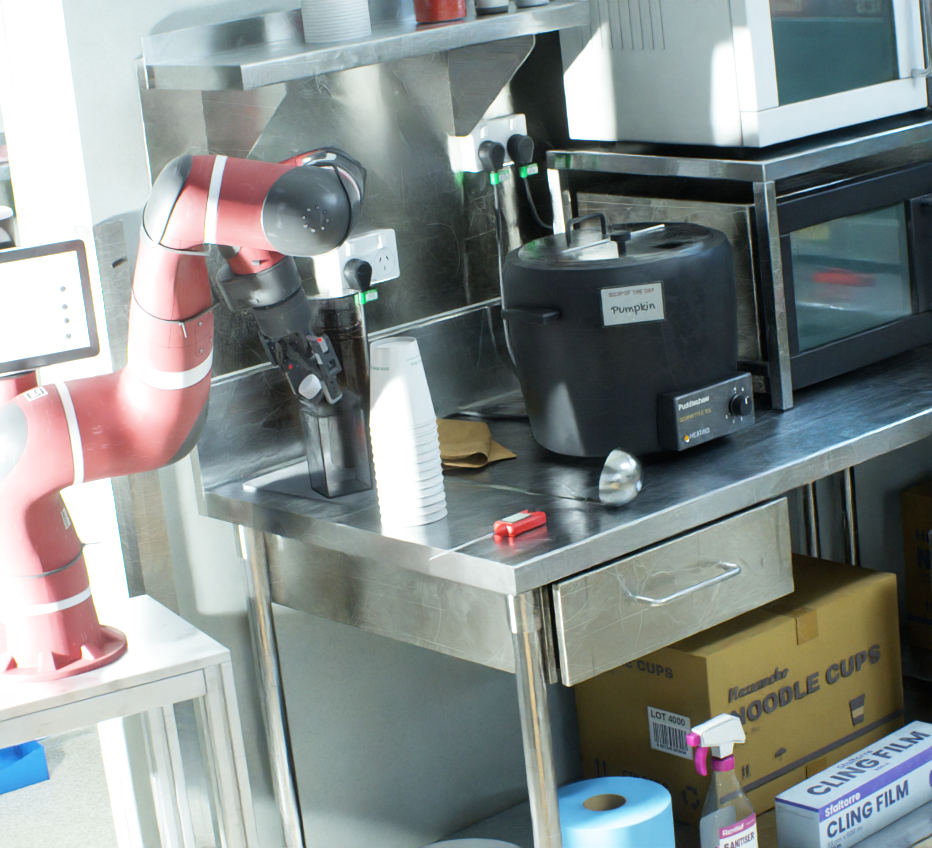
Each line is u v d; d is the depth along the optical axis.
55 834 4.703
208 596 3.642
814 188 3.719
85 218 3.442
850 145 3.664
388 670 3.884
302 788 3.801
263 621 3.623
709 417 3.439
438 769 3.978
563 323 3.408
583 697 4.022
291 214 2.849
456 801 4.012
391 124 3.749
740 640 3.822
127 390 3.123
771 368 3.636
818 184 3.733
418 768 3.950
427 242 3.824
